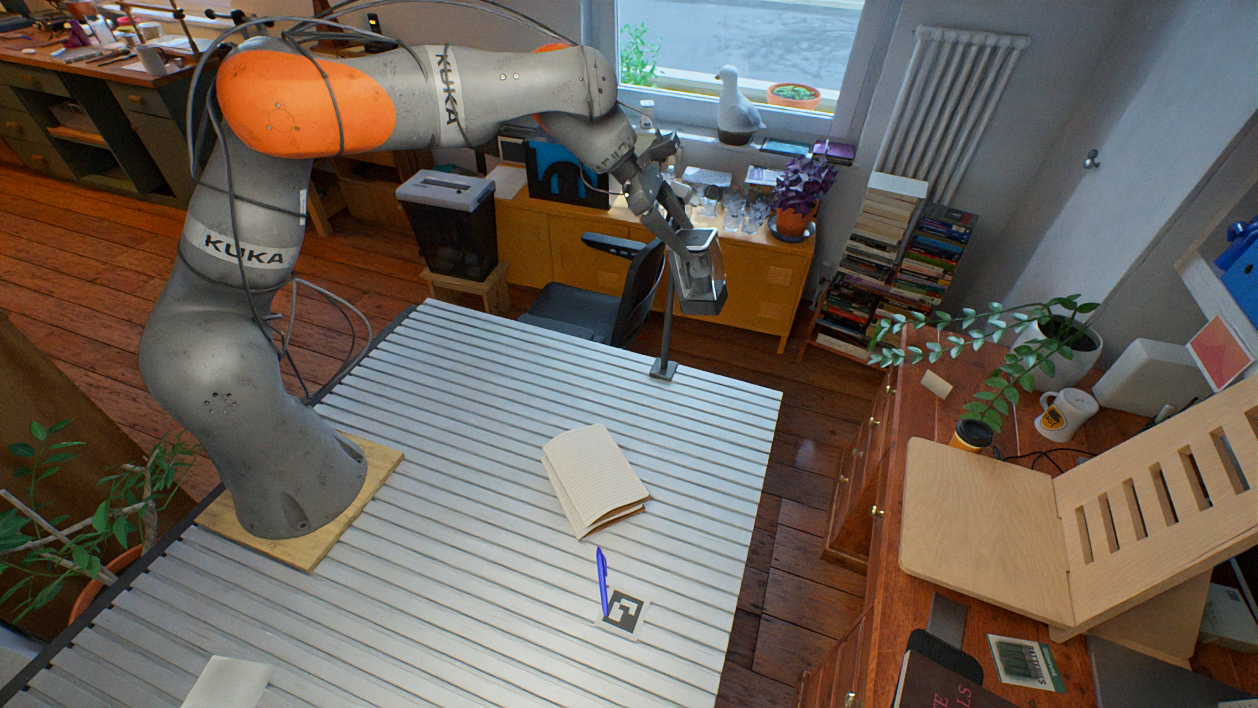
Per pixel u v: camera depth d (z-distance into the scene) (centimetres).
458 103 73.8
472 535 105.1
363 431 123.1
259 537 101.5
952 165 226.5
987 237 251.1
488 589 97.1
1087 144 189.7
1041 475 122.8
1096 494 108.4
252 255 73.1
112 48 319.3
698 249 94.8
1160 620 97.6
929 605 109.7
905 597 110.8
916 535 112.6
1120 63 182.0
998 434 141.8
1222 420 89.6
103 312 285.6
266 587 96.6
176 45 309.8
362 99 66.5
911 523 114.6
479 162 308.3
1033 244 211.1
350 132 67.2
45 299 292.4
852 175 253.8
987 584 105.0
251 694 84.6
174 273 76.7
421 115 72.3
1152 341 140.3
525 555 102.4
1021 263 217.4
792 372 263.5
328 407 126.7
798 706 155.8
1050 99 209.8
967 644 104.6
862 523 175.7
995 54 201.3
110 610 93.4
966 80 215.1
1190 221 136.2
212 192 70.3
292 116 62.7
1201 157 131.2
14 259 318.2
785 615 181.2
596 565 101.9
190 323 77.9
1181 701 96.6
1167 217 138.1
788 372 263.4
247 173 71.9
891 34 224.3
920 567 107.6
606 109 80.9
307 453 97.1
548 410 127.5
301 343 271.5
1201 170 130.4
